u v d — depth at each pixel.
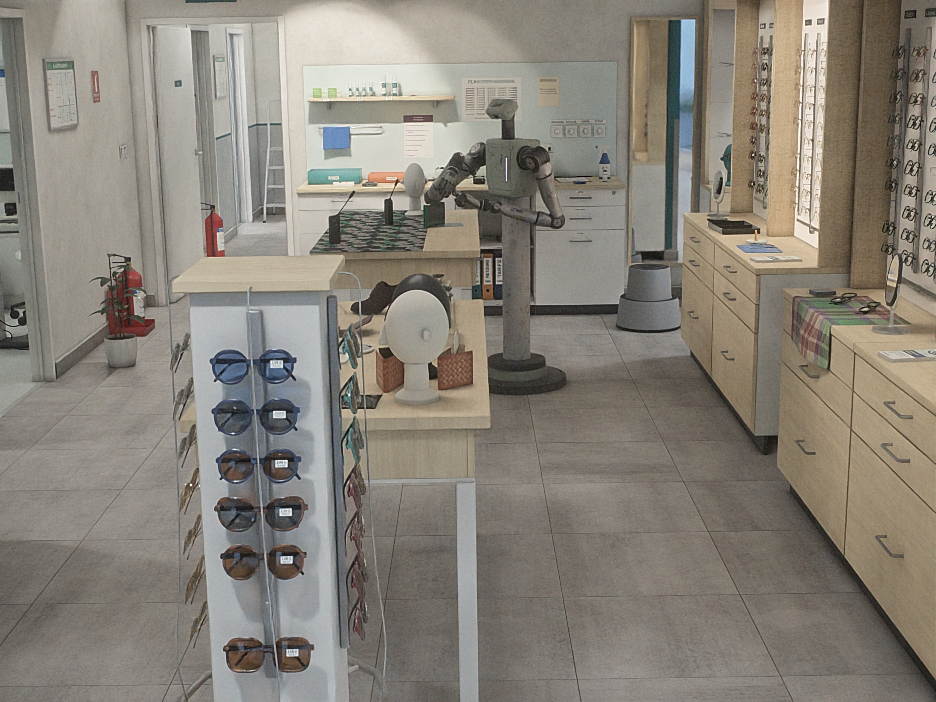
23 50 7.037
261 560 2.180
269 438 2.150
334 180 9.098
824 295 5.080
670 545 4.867
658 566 4.672
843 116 5.592
